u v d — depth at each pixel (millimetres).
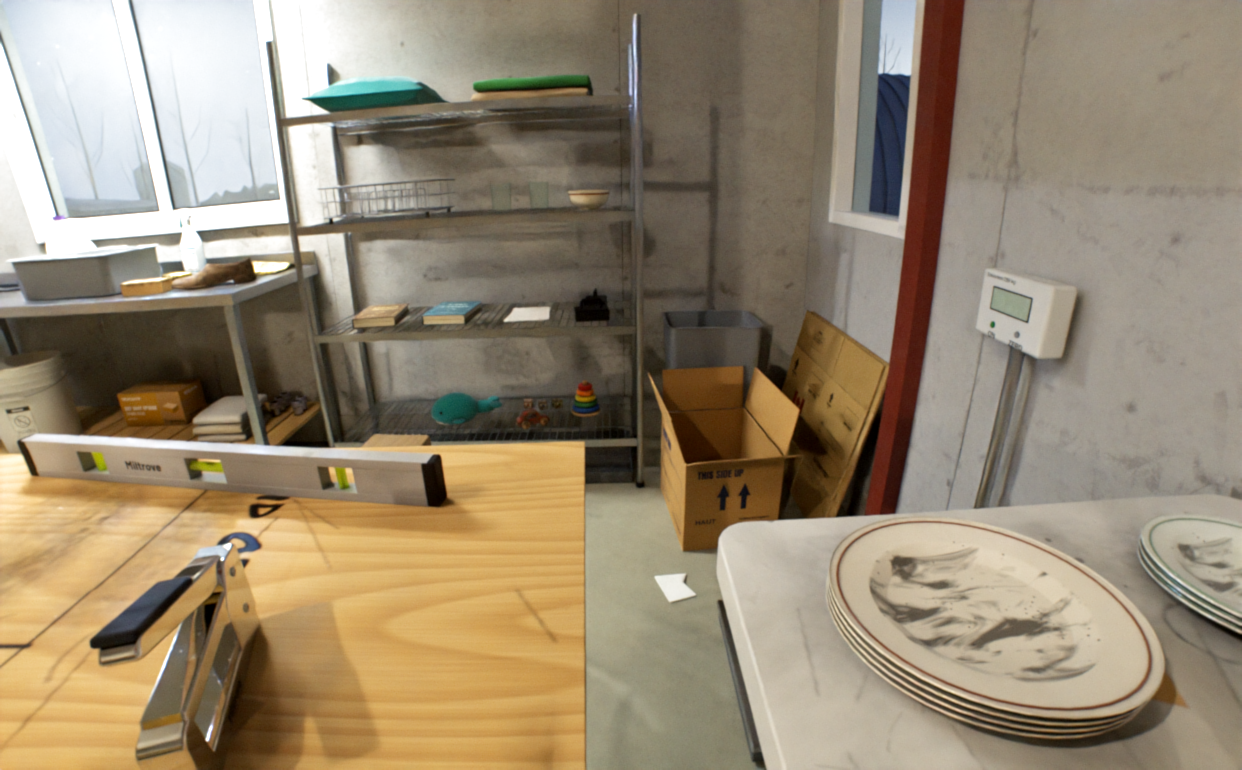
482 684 393
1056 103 911
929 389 1413
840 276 1983
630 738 1164
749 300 2382
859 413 1708
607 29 2012
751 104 2108
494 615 462
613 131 2145
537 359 2467
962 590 477
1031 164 989
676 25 2007
